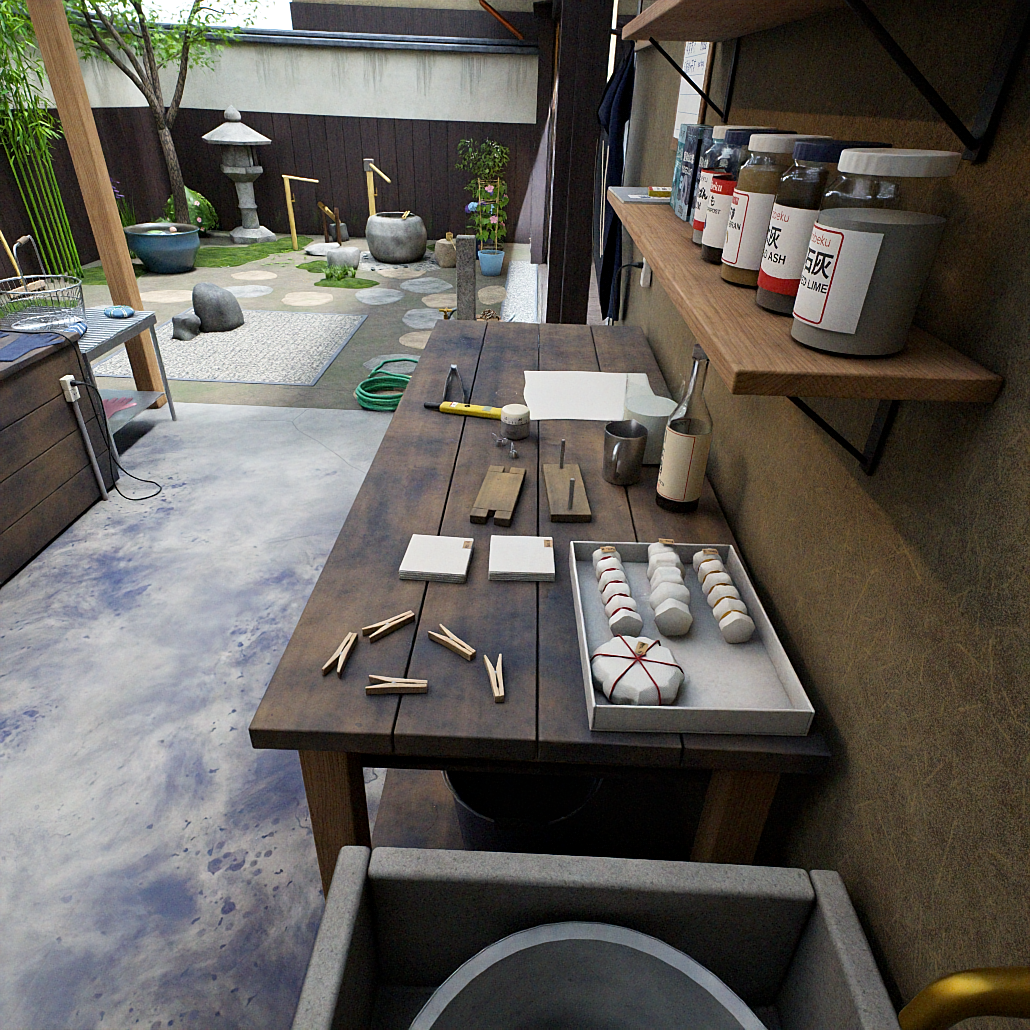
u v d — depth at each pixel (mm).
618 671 830
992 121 588
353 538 1133
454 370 1813
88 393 2616
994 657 562
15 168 5345
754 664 900
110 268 3205
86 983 1303
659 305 2060
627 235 2836
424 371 1822
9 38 4918
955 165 529
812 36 998
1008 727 544
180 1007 1272
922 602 661
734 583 1050
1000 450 564
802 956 767
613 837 1302
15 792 1638
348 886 722
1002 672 552
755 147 749
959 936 597
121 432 3301
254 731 794
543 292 5893
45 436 2435
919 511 671
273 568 2408
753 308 726
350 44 6850
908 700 678
